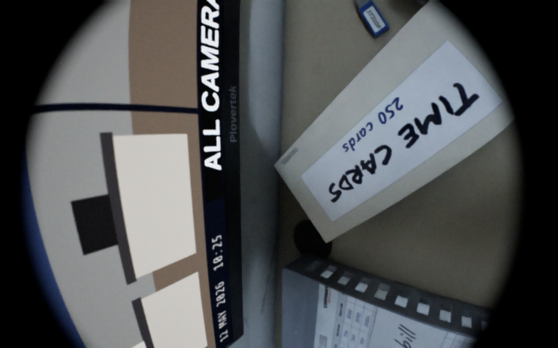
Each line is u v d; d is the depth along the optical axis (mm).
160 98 135
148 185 139
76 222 110
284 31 320
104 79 108
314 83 298
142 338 151
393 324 278
